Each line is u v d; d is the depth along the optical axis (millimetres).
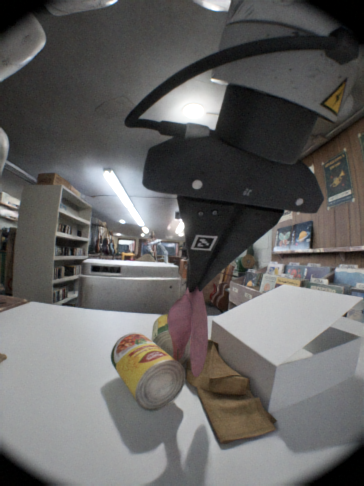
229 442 157
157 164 99
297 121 77
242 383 233
